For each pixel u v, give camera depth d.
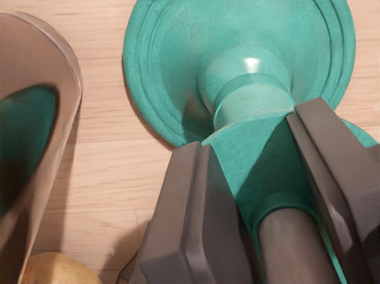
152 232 0.056
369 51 0.201
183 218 0.056
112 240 0.250
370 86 0.208
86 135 0.221
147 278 0.051
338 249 0.062
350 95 0.210
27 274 0.216
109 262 0.257
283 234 0.082
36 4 0.193
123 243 0.251
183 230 0.054
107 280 0.263
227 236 0.069
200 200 0.062
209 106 0.168
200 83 0.169
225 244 0.065
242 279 0.068
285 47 0.175
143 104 0.203
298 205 0.088
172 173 0.073
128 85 0.201
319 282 0.070
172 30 0.186
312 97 0.201
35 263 0.224
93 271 0.260
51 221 0.245
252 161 0.089
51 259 0.226
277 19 0.177
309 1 0.183
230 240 0.070
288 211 0.088
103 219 0.244
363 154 0.053
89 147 0.224
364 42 0.199
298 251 0.077
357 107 0.213
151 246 0.053
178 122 0.208
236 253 0.071
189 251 0.052
